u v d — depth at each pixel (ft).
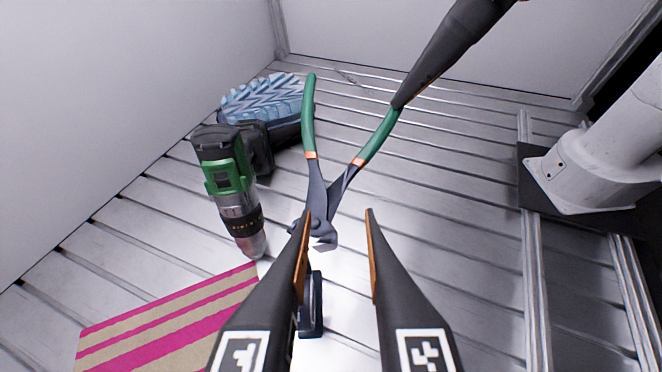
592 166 1.224
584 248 1.312
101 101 1.419
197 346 1.089
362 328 1.115
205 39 1.908
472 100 2.160
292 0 2.391
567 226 1.430
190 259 1.341
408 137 1.891
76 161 1.391
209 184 0.976
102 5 1.308
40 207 1.306
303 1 2.360
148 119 1.685
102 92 1.412
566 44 1.879
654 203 4.519
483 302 1.202
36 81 1.169
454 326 1.109
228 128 0.947
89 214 1.521
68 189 1.393
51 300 1.269
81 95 1.332
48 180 1.305
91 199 1.509
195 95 1.963
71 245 1.415
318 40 2.593
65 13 1.194
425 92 2.258
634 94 1.044
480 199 1.530
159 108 1.732
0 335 1.142
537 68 2.060
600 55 1.853
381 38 2.344
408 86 0.723
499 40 2.015
